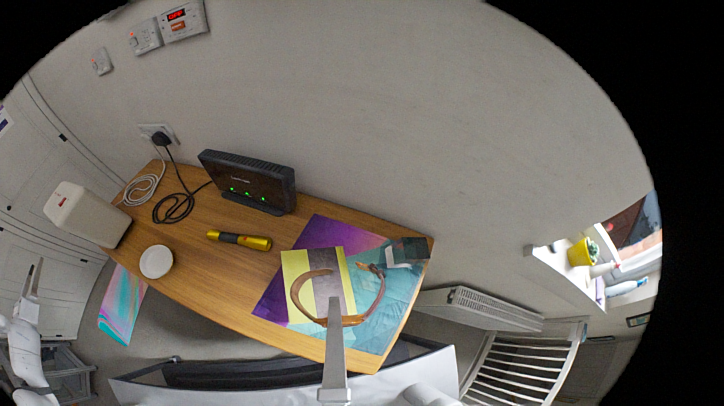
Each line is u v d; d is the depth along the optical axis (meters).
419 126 0.199
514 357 1.878
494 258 0.400
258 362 0.825
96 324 0.993
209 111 0.284
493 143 0.162
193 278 0.399
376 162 0.300
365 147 0.277
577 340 0.290
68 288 0.856
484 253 0.404
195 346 1.012
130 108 0.291
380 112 0.202
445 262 0.546
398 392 0.451
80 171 0.699
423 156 0.246
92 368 0.769
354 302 0.369
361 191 0.396
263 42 0.123
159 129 0.361
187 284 0.394
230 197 0.468
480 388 1.380
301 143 0.318
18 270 0.412
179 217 0.453
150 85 0.212
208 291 0.390
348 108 0.214
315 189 0.454
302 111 0.243
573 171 0.103
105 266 1.184
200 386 0.660
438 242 0.459
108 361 0.880
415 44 0.083
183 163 0.538
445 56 0.084
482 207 0.279
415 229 0.450
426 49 0.085
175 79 0.200
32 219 0.482
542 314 0.564
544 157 0.126
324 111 0.232
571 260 0.247
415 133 0.213
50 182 0.525
